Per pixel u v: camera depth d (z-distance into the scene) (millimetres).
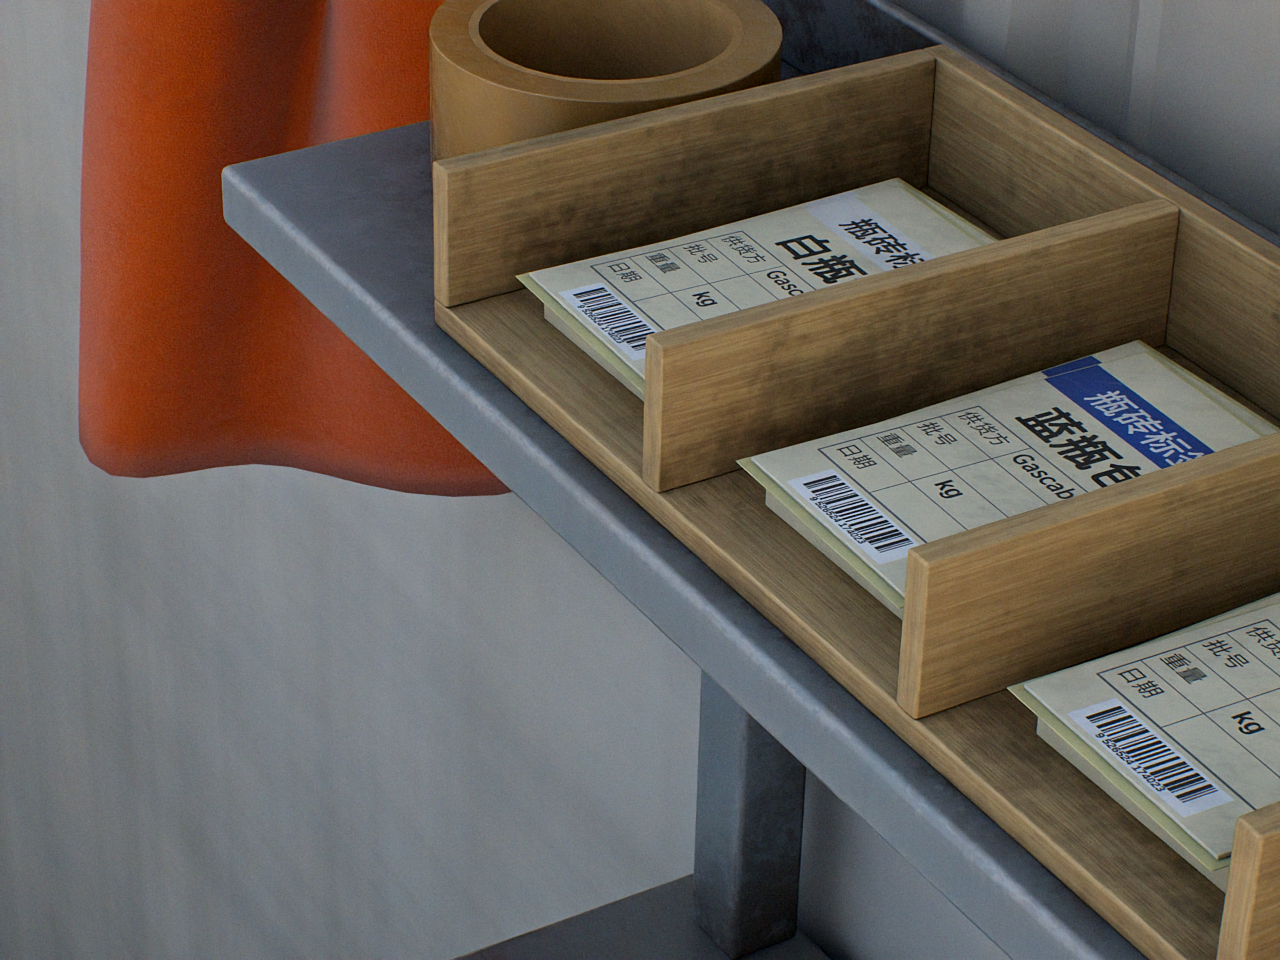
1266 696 713
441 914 1571
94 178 1195
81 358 1244
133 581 1857
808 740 753
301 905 1746
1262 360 848
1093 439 808
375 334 914
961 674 729
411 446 1228
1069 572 732
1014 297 844
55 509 1954
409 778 1562
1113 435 810
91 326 1222
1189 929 667
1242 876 634
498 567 1409
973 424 813
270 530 1642
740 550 789
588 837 1398
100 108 1179
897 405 840
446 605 1469
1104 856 687
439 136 958
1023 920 690
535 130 925
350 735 1617
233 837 1817
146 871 1979
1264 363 847
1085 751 696
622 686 1331
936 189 961
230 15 1148
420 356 891
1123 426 814
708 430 809
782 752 1157
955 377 846
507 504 1384
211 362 1228
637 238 916
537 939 1205
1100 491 735
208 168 1178
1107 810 701
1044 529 721
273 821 1751
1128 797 682
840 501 780
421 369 892
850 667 748
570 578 1348
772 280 878
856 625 762
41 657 2061
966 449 802
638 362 837
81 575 1942
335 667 1611
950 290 831
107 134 1177
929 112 951
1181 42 934
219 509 1700
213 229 1195
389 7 1104
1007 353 852
